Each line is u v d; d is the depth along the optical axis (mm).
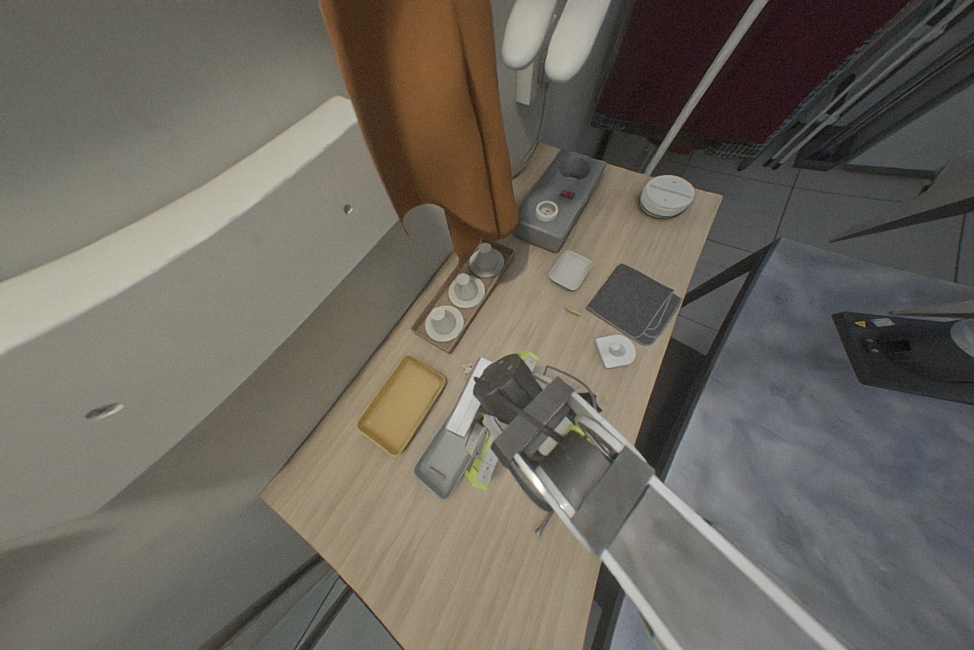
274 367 317
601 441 195
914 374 482
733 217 1612
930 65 1363
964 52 1366
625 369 454
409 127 202
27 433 171
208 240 181
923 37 1294
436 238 497
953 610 395
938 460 451
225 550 413
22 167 157
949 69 1506
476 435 334
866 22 609
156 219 185
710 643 134
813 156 1709
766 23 639
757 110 733
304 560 674
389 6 154
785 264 590
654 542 153
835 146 1652
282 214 208
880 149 1556
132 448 209
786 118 754
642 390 439
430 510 386
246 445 341
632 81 792
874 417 471
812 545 411
